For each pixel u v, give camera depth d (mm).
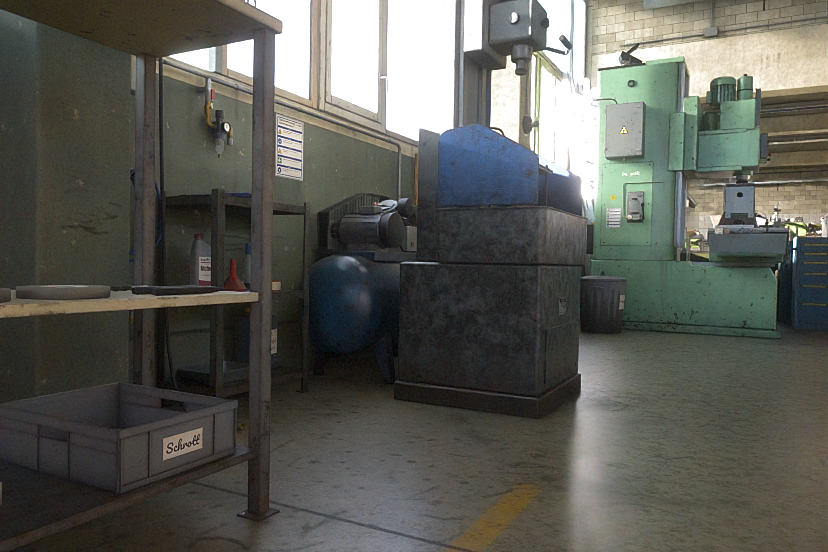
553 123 7638
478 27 2736
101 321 1933
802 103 10456
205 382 2484
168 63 2483
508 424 2349
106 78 1926
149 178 1638
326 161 3509
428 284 2662
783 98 10262
